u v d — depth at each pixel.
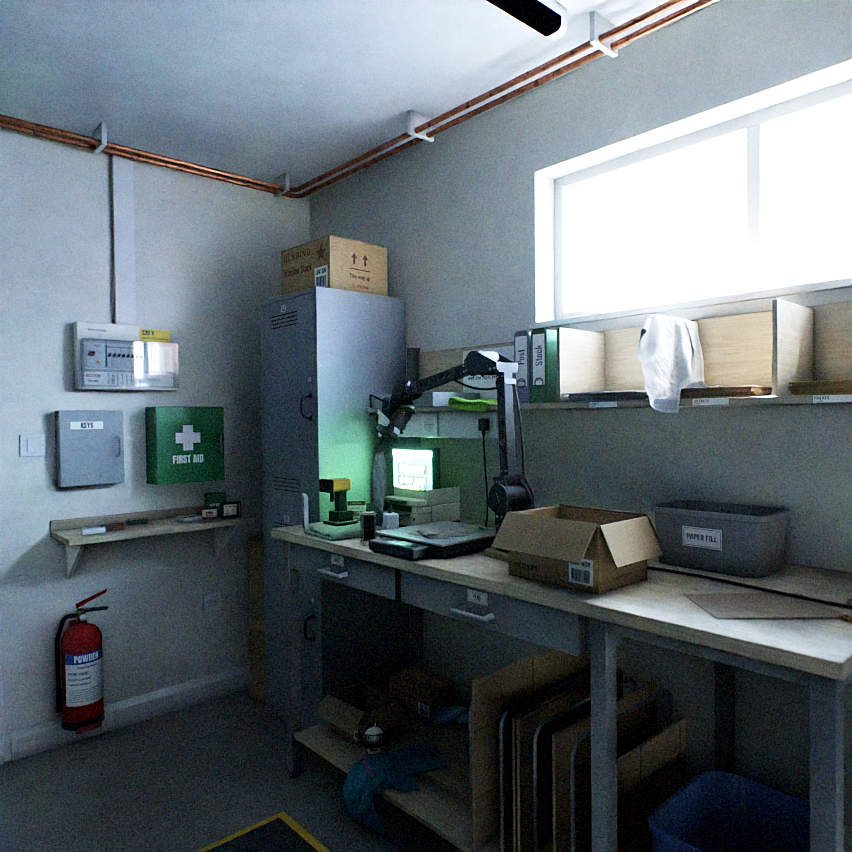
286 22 1.922
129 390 2.820
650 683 1.879
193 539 3.011
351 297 2.653
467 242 2.587
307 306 2.589
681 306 1.928
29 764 2.501
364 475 2.701
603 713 1.408
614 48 1.933
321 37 2.000
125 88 2.293
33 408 2.580
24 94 2.326
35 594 2.588
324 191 3.310
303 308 2.611
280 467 2.769
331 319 2.589
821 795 1.100
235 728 2.772
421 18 1.910
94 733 2.722
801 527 1.721
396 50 2.075
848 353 1.602
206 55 2.091
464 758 2.136
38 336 2.590
